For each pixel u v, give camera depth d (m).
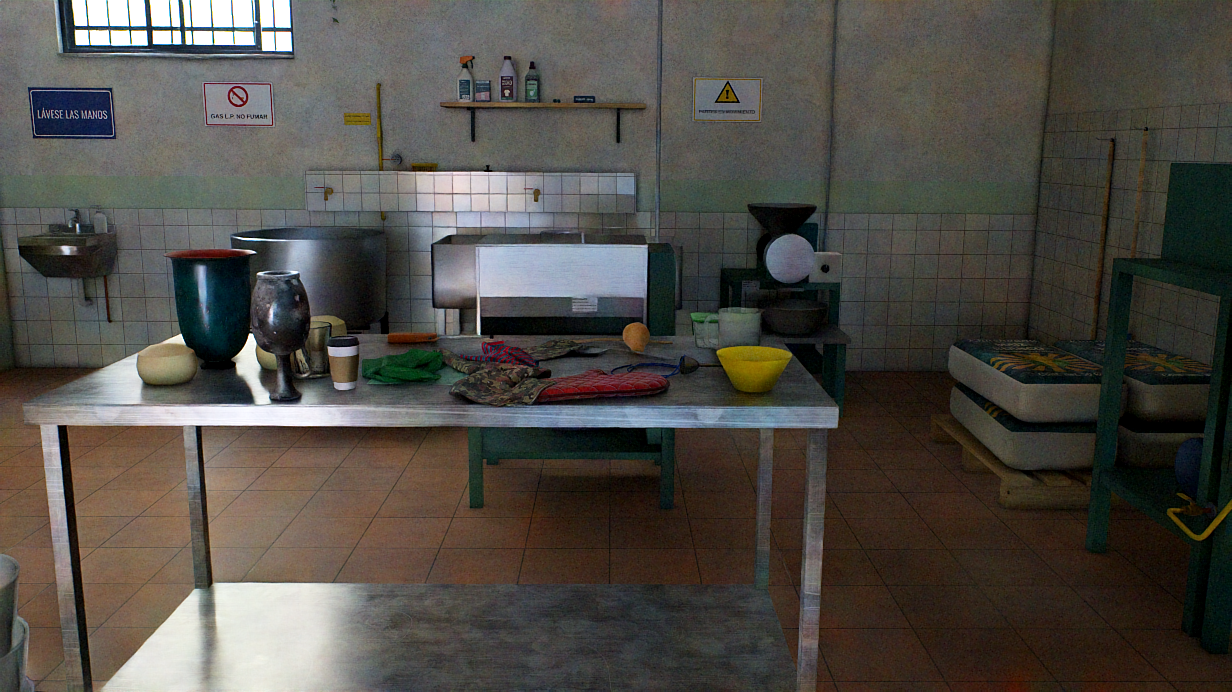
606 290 3.898
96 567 3.386
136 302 6.304
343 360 2.069
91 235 6.122
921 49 6.077
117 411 1.975
